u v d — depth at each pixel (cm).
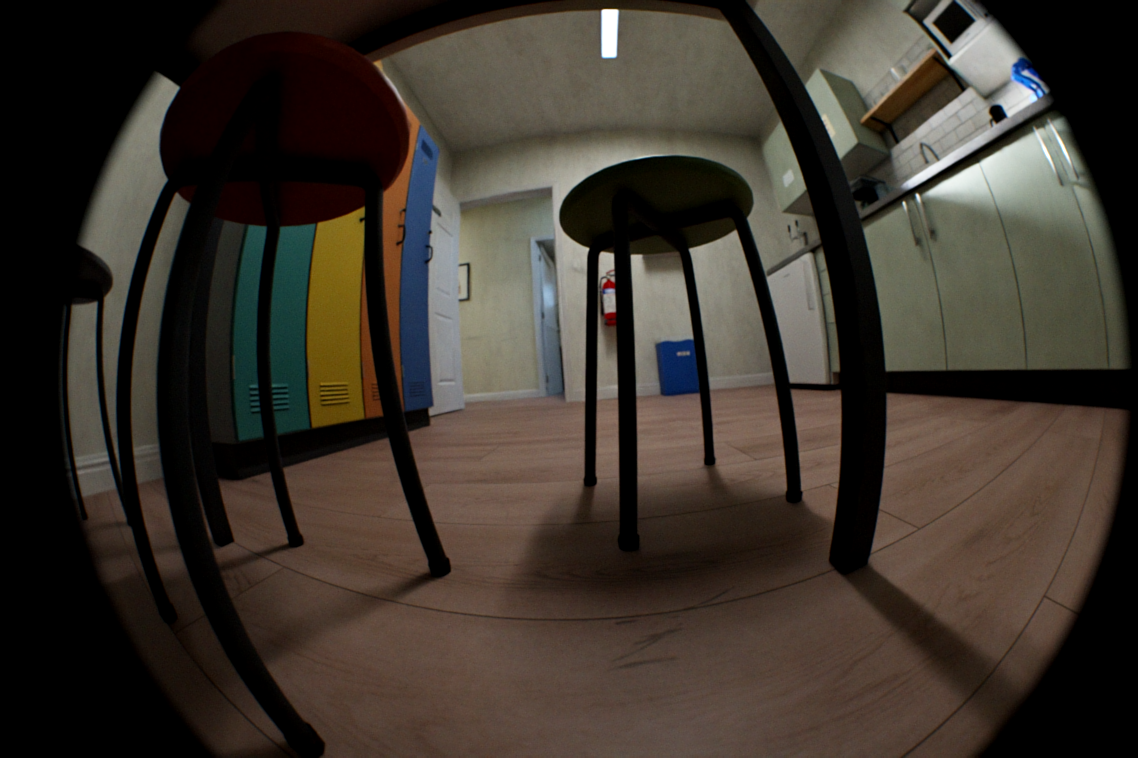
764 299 39.7
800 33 119.8
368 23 18.5
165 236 30.4
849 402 22.1
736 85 201.7
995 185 34.4
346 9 13.8
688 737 10.0
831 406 111.4
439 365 245.5
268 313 26.4
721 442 80.6
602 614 22.8
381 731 8.5
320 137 17.0
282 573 21.6
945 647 7.2
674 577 27.2
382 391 26.6
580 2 24.9
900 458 42.3
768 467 55.1
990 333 54.9
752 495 43.9
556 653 18.3
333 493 51.6
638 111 251.2
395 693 12.1
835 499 35.7
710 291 281.2
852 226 20.0
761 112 233.5
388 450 99.2
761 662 14.5
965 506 20.3
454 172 283.9
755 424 98.6
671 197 40.4
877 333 20.2
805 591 20.4
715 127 269.5
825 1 76.5
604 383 284.0
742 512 38.9
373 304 25.9
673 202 41.9
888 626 12.4
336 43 9.2
